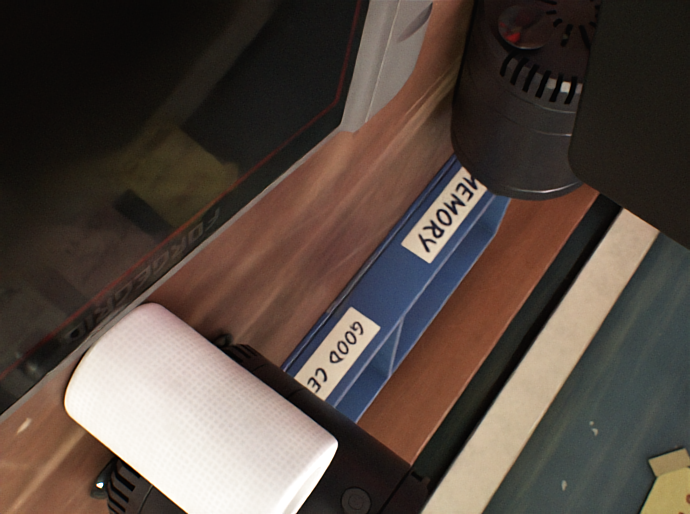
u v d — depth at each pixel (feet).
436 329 2.098
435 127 1.378
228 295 0.974
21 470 0.762
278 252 1.043
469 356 2.068
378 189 1.292
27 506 0.824
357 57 0.567
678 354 2.171
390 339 1.619
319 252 1.210
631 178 0.287
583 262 2.286
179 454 0.695
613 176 0.294
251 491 0.677
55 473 0.837
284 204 0.957
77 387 0.728
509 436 1.979
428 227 1.554
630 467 2.032
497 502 1.984
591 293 2.158
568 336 2.101
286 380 0.971
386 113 1.093
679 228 0.279
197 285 0.871
